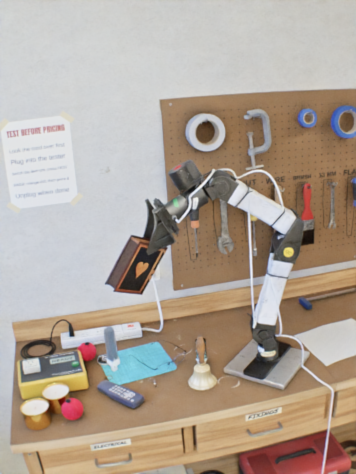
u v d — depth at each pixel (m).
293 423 1.511
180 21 1.592
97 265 1.793
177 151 1.707
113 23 1.544
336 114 1.744
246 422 1.461
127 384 1.527
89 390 1.503
